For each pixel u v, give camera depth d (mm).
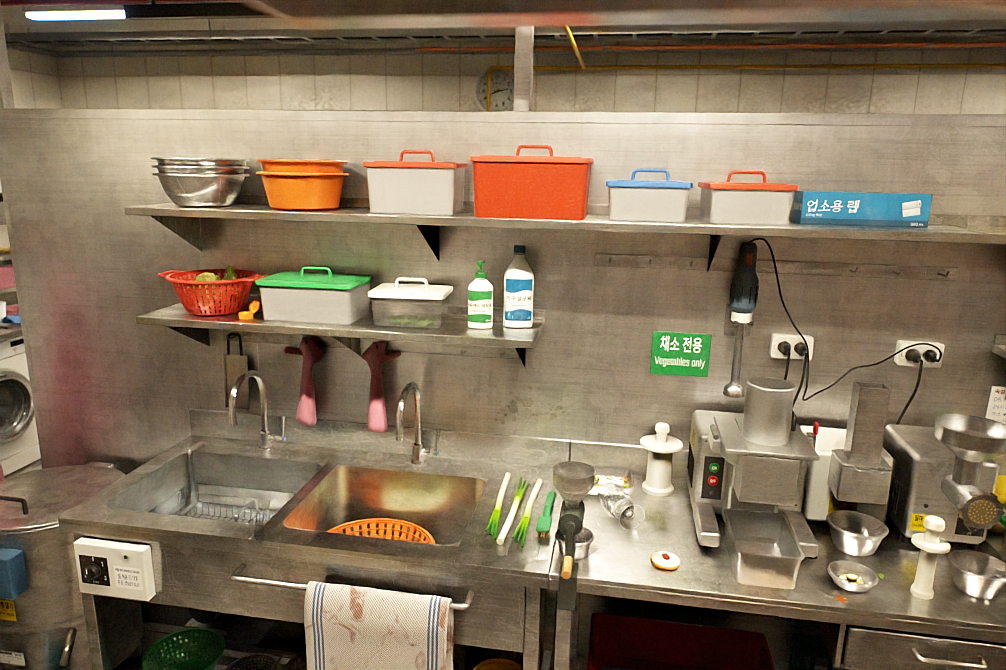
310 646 1856
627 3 637
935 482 1890
